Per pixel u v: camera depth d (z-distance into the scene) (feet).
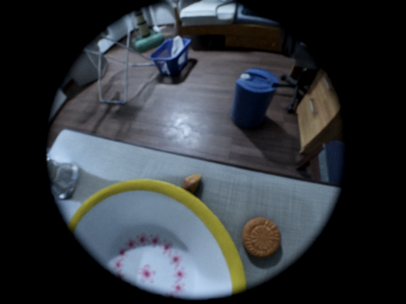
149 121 4.161
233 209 0.549
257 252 0.428
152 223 0.533
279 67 4.843
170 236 0.508
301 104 3.226
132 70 5.961
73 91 6.049
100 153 0.773
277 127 3.515
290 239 0.461
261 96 2.608
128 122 4.261
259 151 3.244
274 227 0.458
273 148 3.236
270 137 3.394
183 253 0.473
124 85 5.398
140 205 0.505
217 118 3.898
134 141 3.849
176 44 5.358
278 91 4.180
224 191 0.589
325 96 2.177
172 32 7.950
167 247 0.489
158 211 0.502
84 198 0.642
